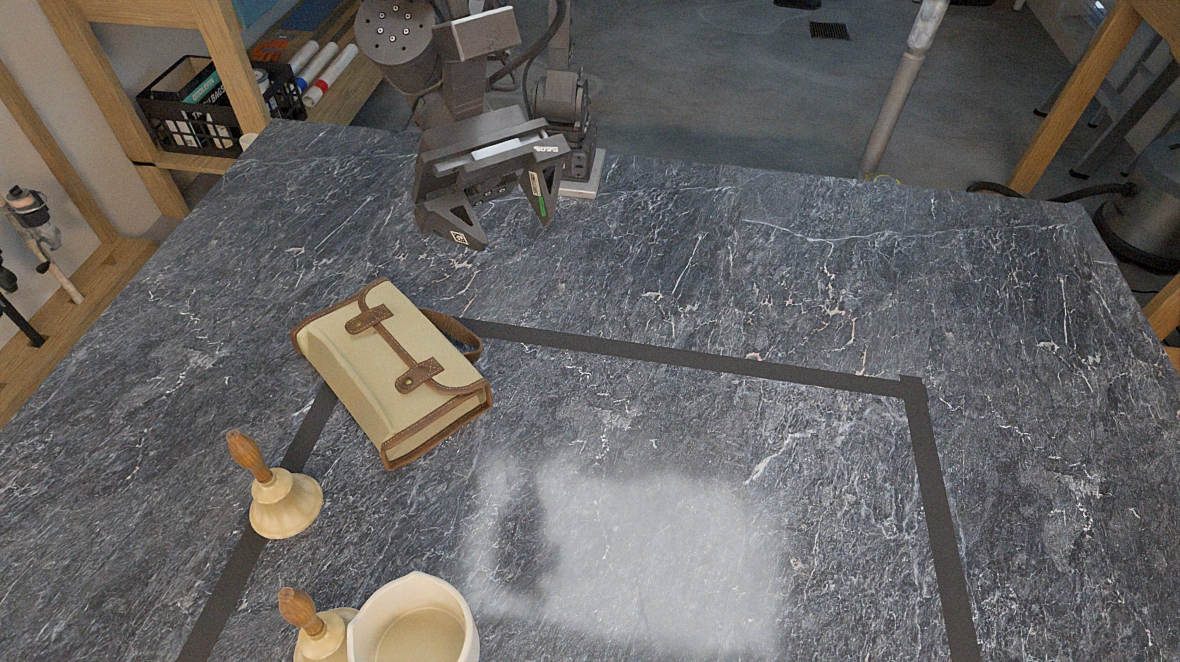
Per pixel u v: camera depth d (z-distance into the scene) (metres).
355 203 1.127
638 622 0.676
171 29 2.257
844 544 0.736
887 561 0.723
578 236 1.079
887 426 0.842
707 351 0.920
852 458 0.810
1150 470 0.804
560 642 0.662
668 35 3.337
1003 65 3.195
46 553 0.712
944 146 2.703
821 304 0.985
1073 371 0.907
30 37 1.757
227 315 0.950
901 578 0.711
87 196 1.963
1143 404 0.871
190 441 0.810
